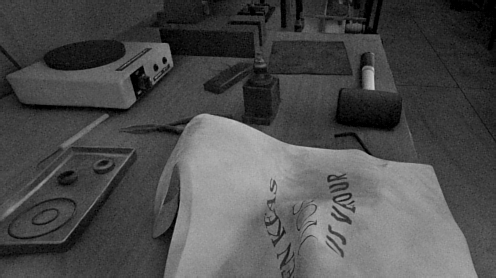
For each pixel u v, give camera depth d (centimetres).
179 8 83.8
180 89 69.3
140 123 58.2
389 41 378.6
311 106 63.3
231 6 150.6
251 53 83.3
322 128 56.8
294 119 59.3
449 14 477.2
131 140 53.9
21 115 60.5
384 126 57.3
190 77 74.4
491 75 299.7
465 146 209.2
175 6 83.7
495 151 204.8
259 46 91.7
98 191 43.5
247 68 74.6
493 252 144.1
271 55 85.5
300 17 119.2
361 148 51.9
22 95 60.6
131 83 60.6
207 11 124.7
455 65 319.0
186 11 84.1
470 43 372.3
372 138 54.2
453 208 165.6
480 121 234.0
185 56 85.1
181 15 84.7
